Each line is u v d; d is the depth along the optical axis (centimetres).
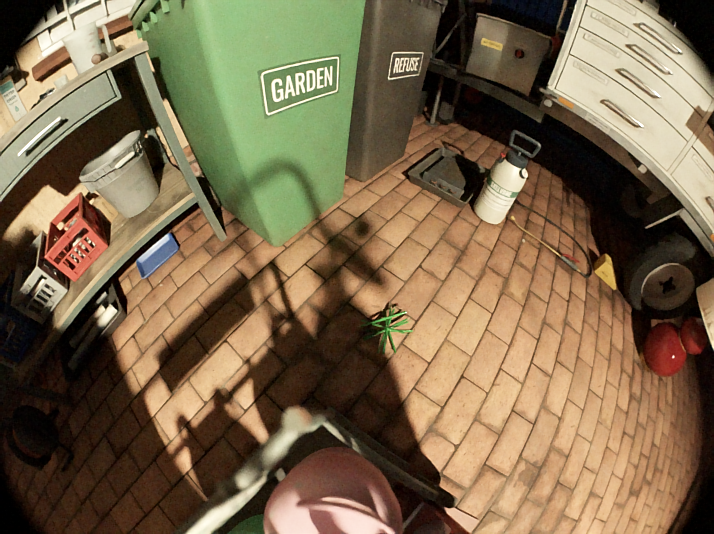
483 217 108.5
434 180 120.6
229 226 103.2
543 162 162.0
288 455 34.7
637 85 30.0
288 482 29.5
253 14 27.8
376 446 57.8
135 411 57.5
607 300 88.9
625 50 24.4
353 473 31.2
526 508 45.7
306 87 54.0
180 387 65.2
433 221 108.3
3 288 28.9
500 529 42.9
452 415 65.3
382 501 27.3
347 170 120.2
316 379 70.8
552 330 80.5
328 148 80.6
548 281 93.4
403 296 87.2
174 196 71.4
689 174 30.0
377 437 62.3
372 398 68.5
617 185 117.4
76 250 51.1
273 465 33.4
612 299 89.6
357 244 99.2
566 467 51.1
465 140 162.2
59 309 44.4
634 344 74.8
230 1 22.2
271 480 50.8
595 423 58.0
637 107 35.7
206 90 39.1
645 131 38.6
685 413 45.4
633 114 38.9
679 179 35.3
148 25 26.7
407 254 97.2
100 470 40.9
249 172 60.8
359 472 32.0
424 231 104.5
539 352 75.7
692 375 56.8
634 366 68.5
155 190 70.1
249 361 72.4
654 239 62.7
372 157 109.7
